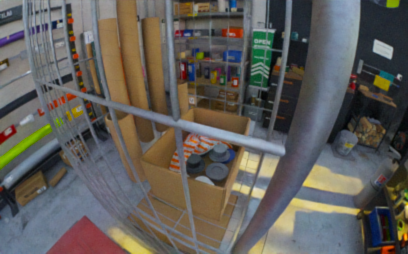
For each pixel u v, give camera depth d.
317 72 0.056
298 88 1.898
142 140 0.809
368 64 1.558
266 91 2.615
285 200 0.095
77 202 1.196
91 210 1.160
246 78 2.629
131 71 0.621
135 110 0.133
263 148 0.093
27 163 1.085
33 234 0.681
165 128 0.898
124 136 0.473
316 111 0.062
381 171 0.828
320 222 1.034
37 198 1.063
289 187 0.087
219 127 0.720
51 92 1.458
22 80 1.034
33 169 1.239
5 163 0.789
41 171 1.300
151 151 0.487
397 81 1.319
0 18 0.460
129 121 0.476
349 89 1.552
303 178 0.082
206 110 0.703
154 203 1.068
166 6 0.077
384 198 0.719
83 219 0.441
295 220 1.115
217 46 2.613
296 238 0.962
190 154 0.618
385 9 0.964
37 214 0.896
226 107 2.631
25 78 1.068
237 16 1.999
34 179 1.144
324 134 0.065
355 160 1.619
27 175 1.142
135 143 0.519
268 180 1.556
